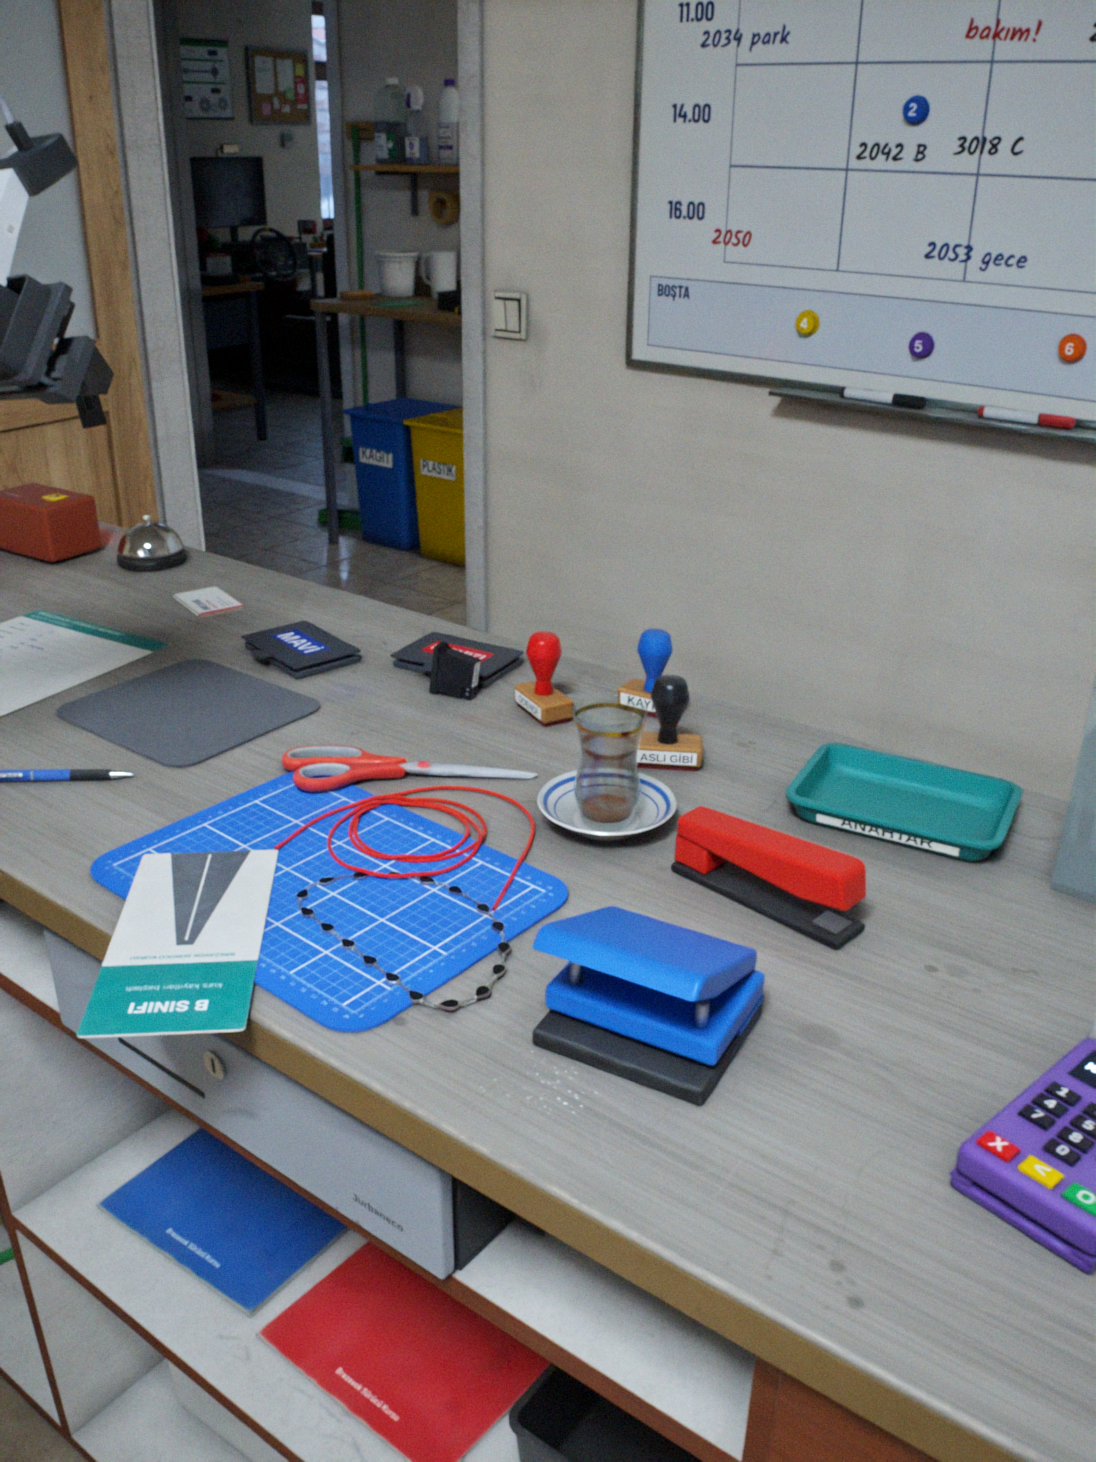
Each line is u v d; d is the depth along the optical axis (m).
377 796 0.995
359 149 4.641
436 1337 1.131
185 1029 0.736
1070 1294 0.575
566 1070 0.716
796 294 1.941
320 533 5.031
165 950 0.808
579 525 2.369
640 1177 0.642
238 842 0.938
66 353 0.812
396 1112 0.694
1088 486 1.785
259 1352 1.117
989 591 1.928
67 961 0.938
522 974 0.799
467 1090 0.700
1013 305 1.751
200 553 1.605
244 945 0.815
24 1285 1.312
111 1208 1.261
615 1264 0.621
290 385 7.892
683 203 2.003
